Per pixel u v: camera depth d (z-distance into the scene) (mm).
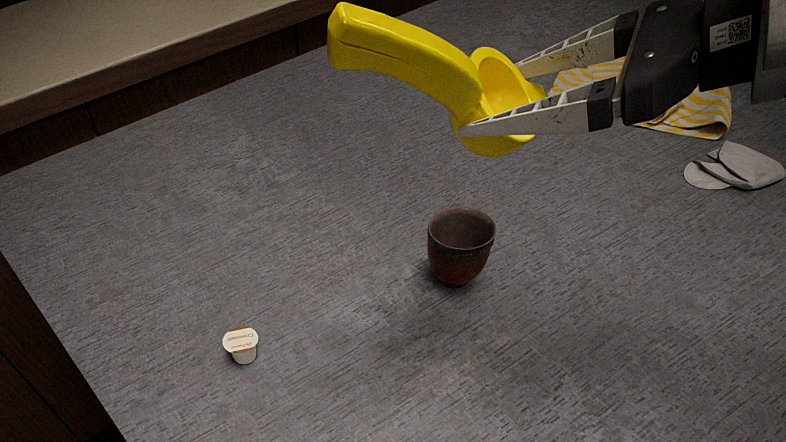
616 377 540
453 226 607
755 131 765
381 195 722
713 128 769
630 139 768
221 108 870
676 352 554
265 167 772
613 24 364
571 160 746
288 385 554
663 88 291
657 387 531
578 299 601
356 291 624
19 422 1257
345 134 810
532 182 723
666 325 574
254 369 568
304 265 653
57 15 985
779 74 279
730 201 682
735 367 540
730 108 765
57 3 1017
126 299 636
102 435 1561
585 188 711
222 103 878
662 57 291
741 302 587
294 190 738
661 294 599
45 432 1325
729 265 619
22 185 777
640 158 742
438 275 601
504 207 696
